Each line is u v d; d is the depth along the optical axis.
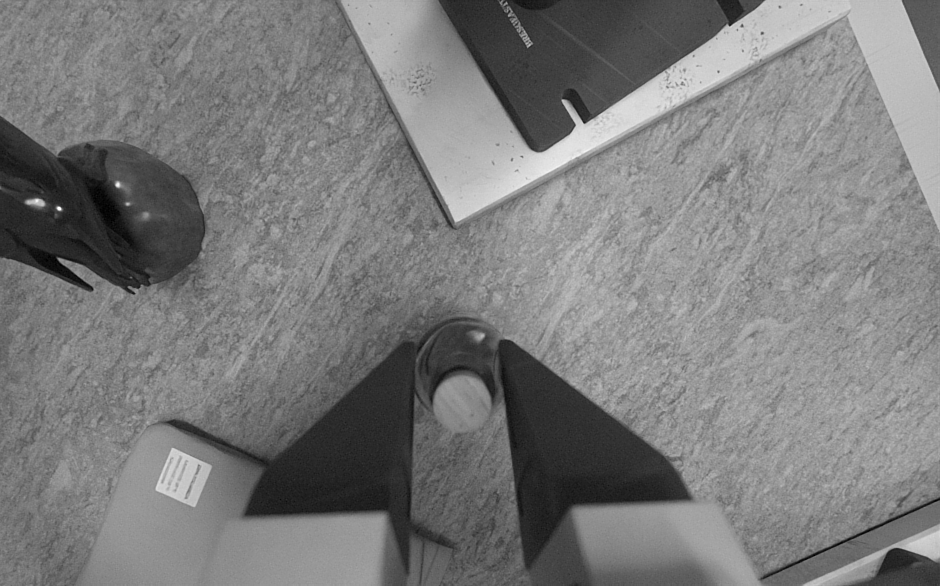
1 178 0.113
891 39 0.175
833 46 0.173
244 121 0.183
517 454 0.086
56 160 0.137
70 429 0.199
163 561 0.196
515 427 0.091
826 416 0.188
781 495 0.192
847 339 0.184
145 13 0.180
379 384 0.089
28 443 0.200
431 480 0.196
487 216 0.184
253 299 0.190
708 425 0.190
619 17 0.154
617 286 0.185
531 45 0.156
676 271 0.184
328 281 0.189
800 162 0.178
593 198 0.182
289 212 0.186
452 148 0.169
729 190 0.180
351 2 0.164
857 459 0.189
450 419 0.089
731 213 0.181
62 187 0.127
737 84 0.176
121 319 0.193
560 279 0.185
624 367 0.188
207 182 0.186
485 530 0.198
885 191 0.178
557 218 0.183
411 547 0.189
